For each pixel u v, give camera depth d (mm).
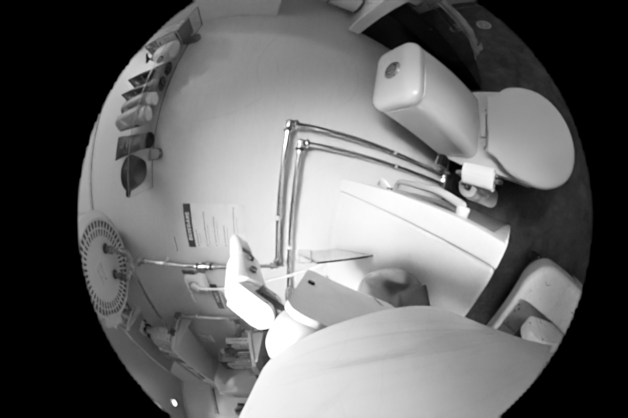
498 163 330
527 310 215
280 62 296
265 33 219
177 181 293
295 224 509
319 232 559
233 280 55
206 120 279
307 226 530
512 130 225
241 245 99
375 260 300
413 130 435
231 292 55
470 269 137
